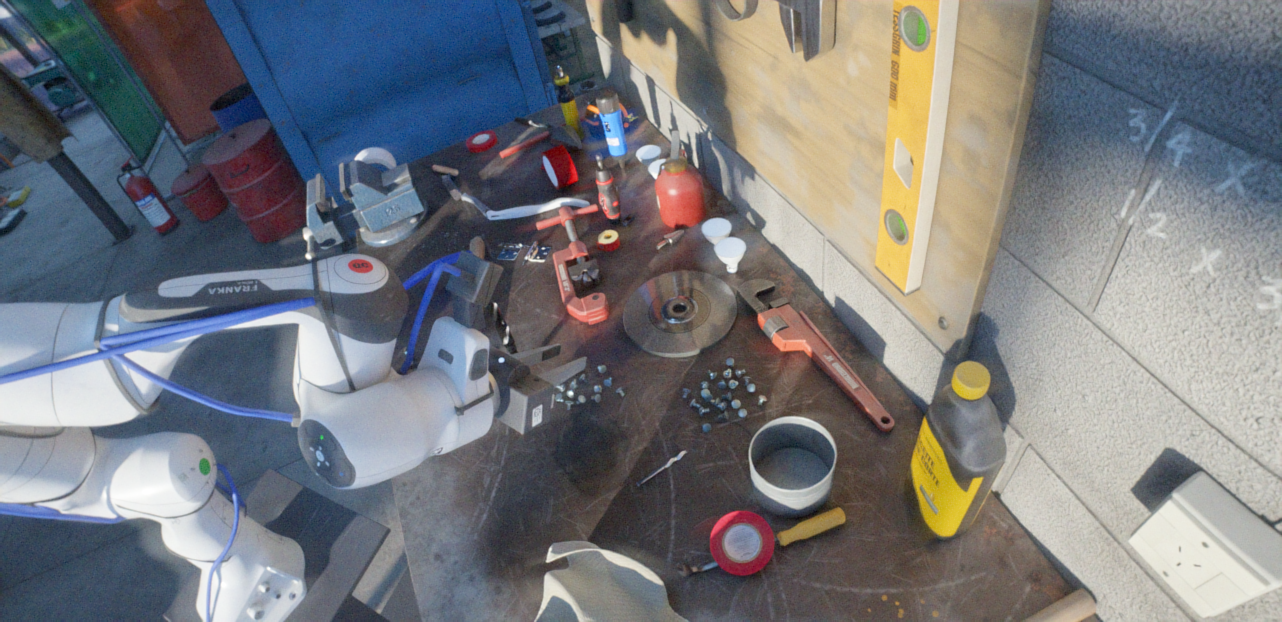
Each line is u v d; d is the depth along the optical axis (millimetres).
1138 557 522
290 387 2322
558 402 942
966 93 500
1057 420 575
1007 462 680
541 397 673
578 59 3538
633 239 1165
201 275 505
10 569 1928
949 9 455
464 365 612
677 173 1099
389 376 624
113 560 1885
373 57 2432
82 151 5041
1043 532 654
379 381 608
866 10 572
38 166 5055
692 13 942
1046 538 652
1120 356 469
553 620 713
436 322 636
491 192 1357
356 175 1226
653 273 1095
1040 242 514
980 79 477
